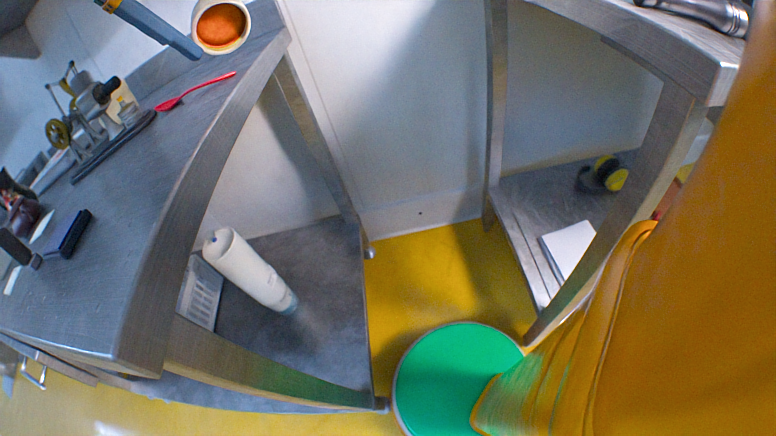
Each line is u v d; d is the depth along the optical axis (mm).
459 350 667
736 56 87
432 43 631
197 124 249
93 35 424
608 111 796
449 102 765
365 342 700
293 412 606
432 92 738
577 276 411
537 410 143
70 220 186
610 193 741
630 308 89
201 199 209
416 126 819
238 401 640
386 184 986
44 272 172
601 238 329
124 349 105
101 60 484
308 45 607
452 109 783
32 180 534
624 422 56
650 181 216
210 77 382
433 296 966
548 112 802
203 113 266
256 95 343
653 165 207
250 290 645
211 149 232
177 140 239
